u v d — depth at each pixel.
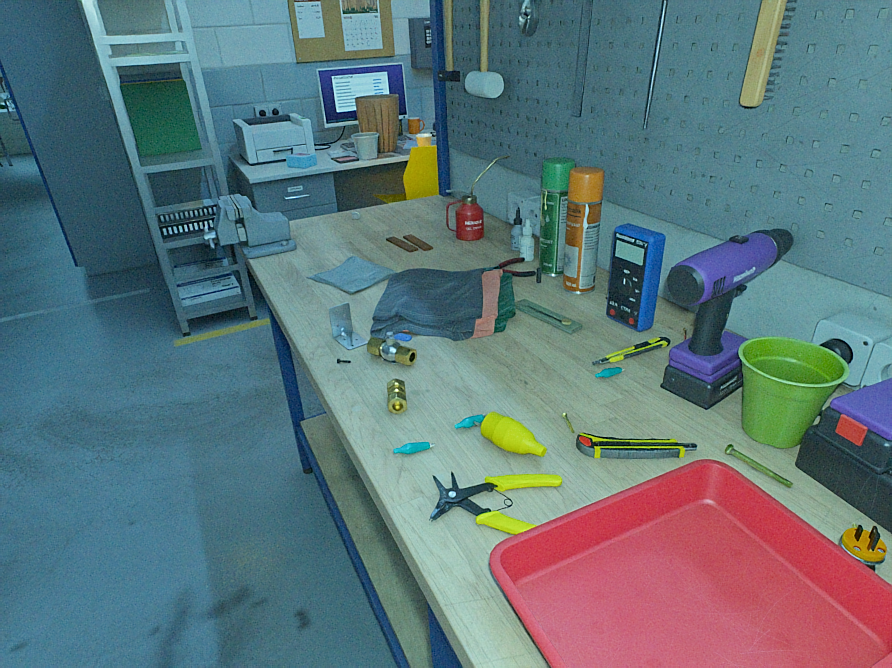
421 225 1.576
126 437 2.228
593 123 1.128
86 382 2.599
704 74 0.881
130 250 3.791
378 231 1.546
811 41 0.732
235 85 3.257
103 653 1.449
